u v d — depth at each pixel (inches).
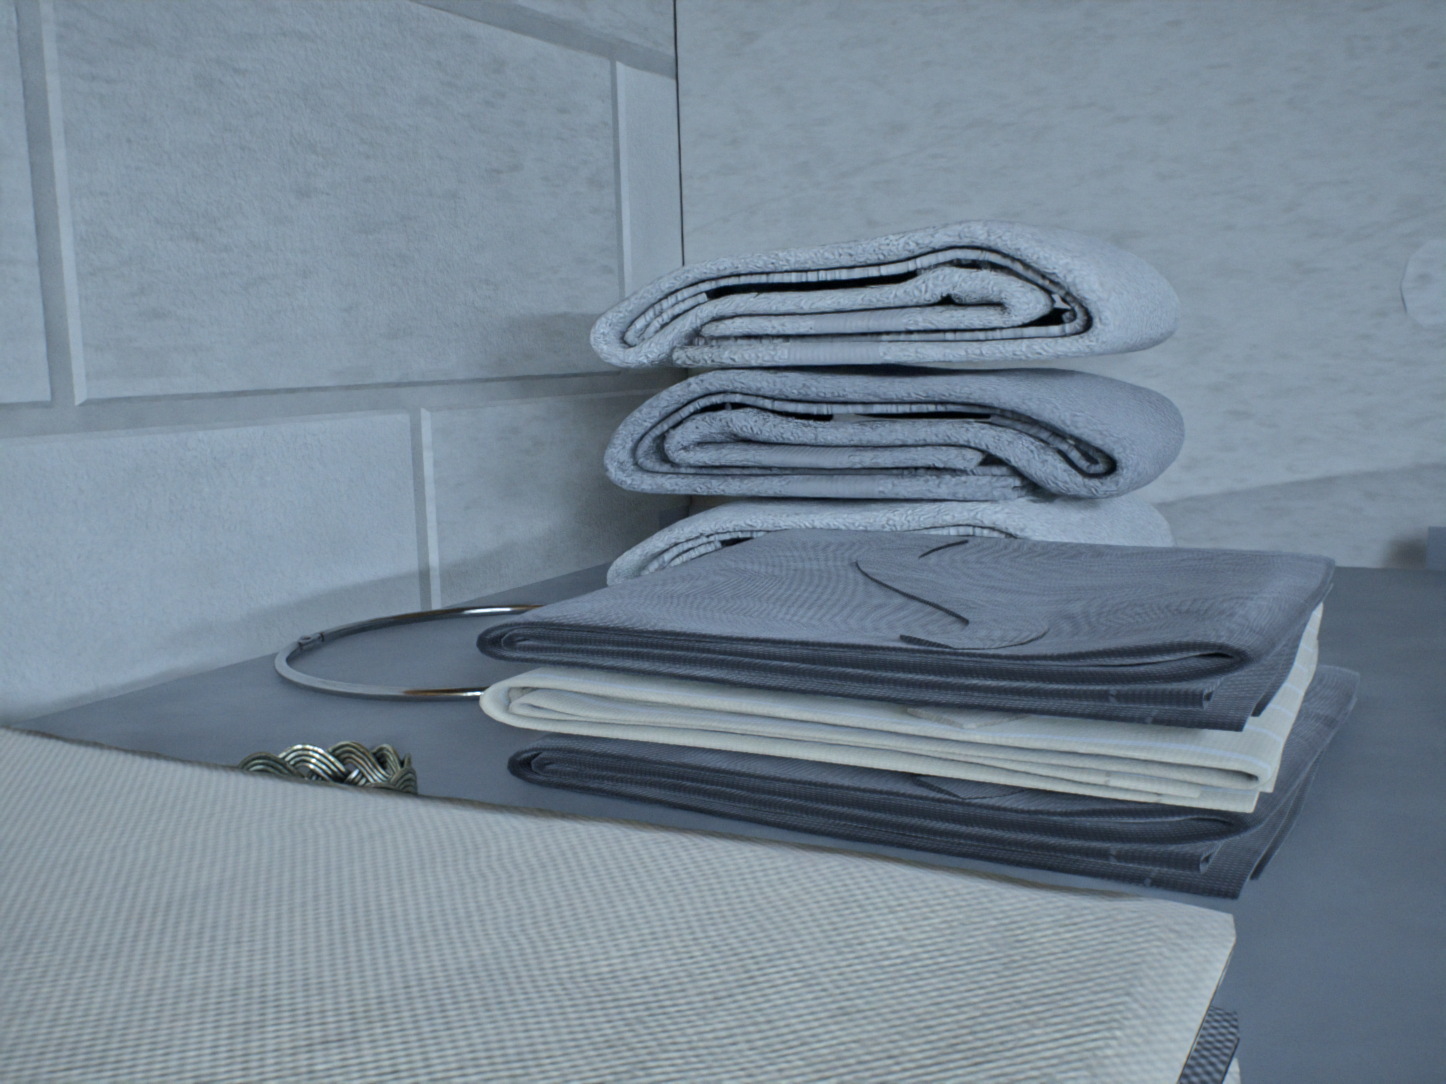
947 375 23.31
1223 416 31.66
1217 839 11.96
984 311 21.70
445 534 29.28
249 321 24.45
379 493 27.49
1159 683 11.90
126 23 22.04
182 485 23.31
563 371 32.84
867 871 9.14
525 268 31.40
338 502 26.51
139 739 17.93
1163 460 23.05
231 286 24.07
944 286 21.77
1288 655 13.83
